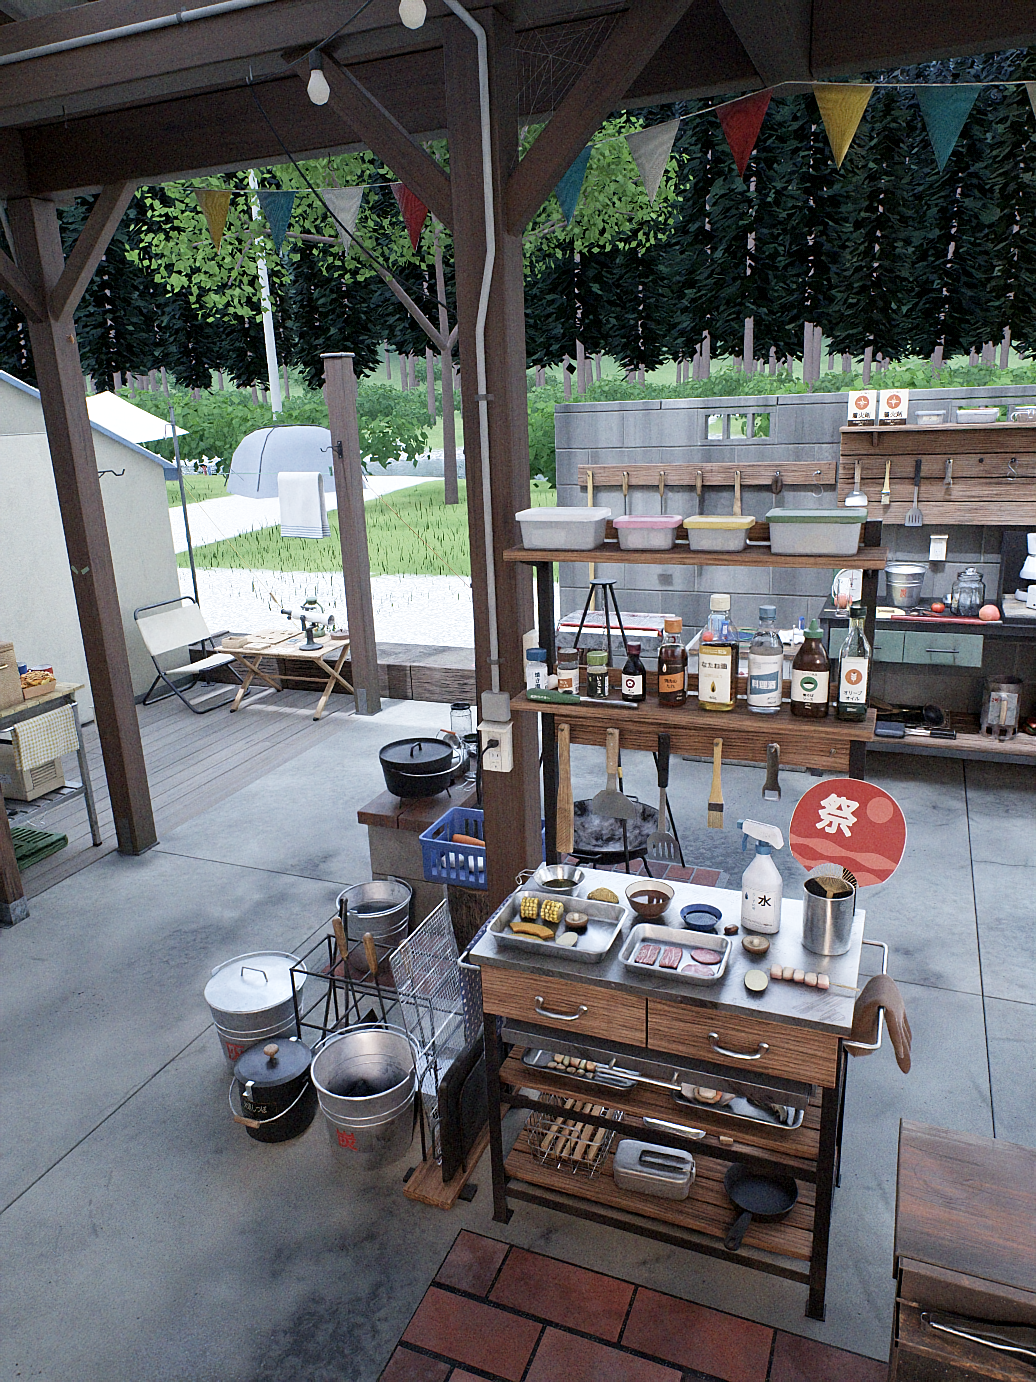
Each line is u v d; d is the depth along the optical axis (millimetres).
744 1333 1963
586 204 16240
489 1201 2316
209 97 3096
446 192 2137
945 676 4949
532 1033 2042
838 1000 1832
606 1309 2027
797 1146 1937
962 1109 2544
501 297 2126
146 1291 2117
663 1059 1945
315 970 3294
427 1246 2200
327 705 6209
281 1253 2198
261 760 5270
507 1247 2185
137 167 3268
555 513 2015
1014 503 4537
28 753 3820
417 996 2492
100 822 4554
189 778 5056
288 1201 2341
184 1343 1995
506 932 2107
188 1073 2811
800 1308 2014
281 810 4627
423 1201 2304
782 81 2534
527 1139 2342
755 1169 2203
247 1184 2398
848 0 2378
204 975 3297
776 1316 1999
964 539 4731
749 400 4930
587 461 5345
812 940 1985
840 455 4785
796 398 4843
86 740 5719
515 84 2090
